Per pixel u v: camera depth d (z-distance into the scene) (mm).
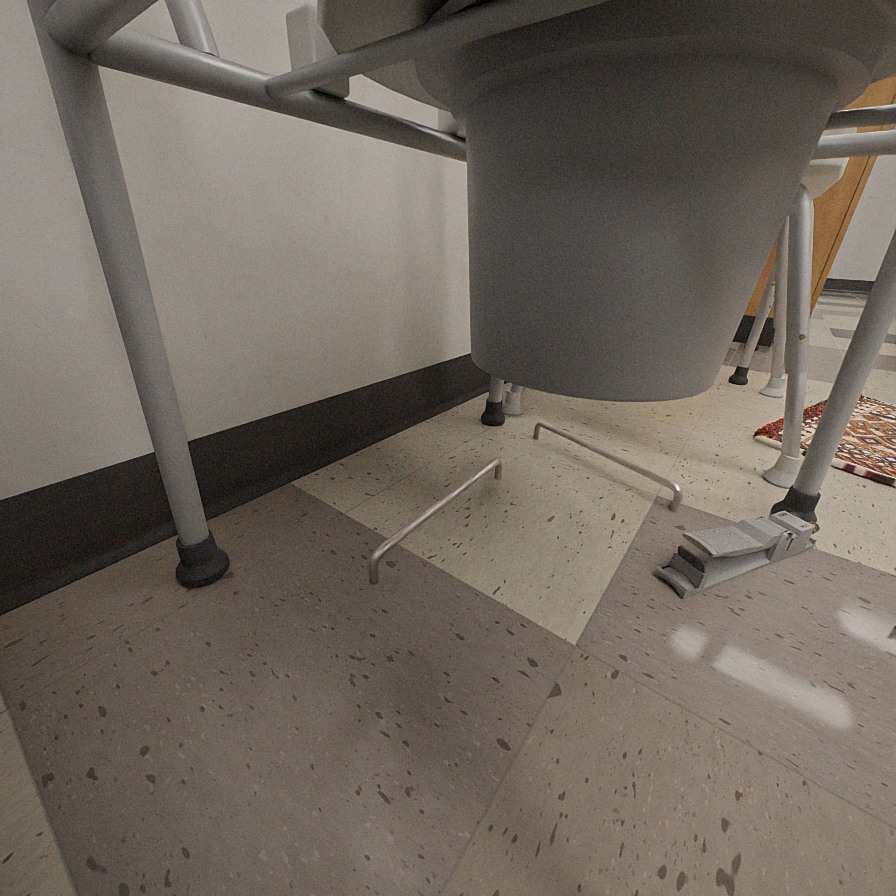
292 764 268
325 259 528
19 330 329
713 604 402
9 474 349
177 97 364
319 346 559
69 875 219
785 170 222
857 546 490
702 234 224
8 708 293
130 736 280
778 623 384
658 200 216
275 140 438
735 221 225
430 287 704
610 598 404
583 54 194
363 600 392
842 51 185
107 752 271
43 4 214
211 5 364
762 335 1513
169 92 359
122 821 240
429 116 594
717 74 189
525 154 233
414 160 595
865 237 3894
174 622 363
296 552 448
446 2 223
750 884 225
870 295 417
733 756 282
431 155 618
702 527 513
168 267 396
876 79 259
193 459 465
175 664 327
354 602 389
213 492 495
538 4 176
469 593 404
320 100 326
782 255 861
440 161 636
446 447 687
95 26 196
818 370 1226
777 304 907
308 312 531
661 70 191
